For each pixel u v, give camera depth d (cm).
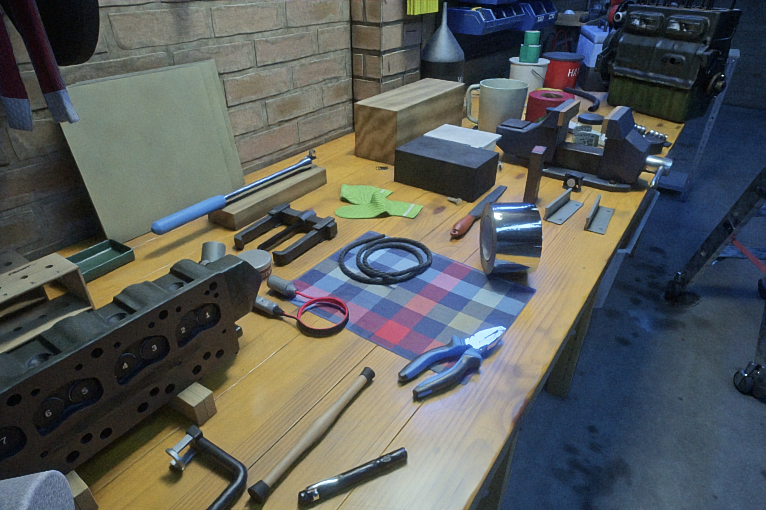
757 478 148.4
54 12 64.7
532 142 125.6
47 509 20.2
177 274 57.3
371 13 134.8
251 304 67.1
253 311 76.3
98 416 48.9
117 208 91.9
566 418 167.3
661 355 194.5
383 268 87.1
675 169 369.4
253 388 62.6
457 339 67.4
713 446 158.1
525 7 203.2
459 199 109.3
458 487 51.1
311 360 67.1
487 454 54.5
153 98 93.7
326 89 140.3
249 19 111.7
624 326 209.8
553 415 168.4
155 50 96.1
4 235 84.2
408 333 72.0
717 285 237.0
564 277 85.2
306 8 124.7
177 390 56.7
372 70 142.7
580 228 100.8
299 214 97.9
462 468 53.0
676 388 179.5
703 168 371.7
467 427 57.6
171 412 59.2
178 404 57.8
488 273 83.5
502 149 131.2
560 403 172.9
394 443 55.6
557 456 154.4
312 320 74.5
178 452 51.2
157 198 98.0
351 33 142.7
